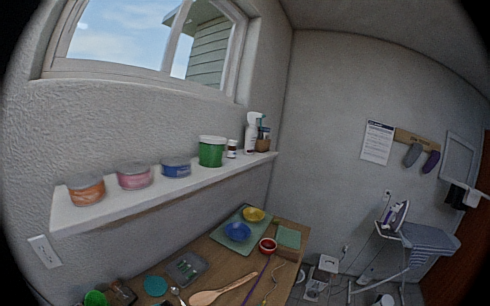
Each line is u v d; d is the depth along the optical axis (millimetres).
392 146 862
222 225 753
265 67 825
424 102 628
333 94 1058
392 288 696
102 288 182
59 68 103
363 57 858
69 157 158
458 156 431
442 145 561
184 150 479
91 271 170
